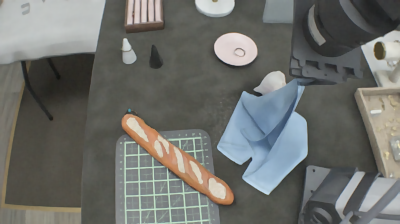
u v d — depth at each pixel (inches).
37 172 55.82
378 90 23.37
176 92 23.97
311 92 24.27
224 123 22.66
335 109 23.47
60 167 56.70
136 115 22.76
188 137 21.91
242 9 29.22
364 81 25.10
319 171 20.32
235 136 21.75
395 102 23.72
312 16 9.41
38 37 36.69
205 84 24.41
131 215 18.90
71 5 39.99
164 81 24.49
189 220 18.86
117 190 19.74
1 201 51.76
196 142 21.72
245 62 24.99
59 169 56.47
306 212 18.22
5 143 58.71
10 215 50.46
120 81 24.44
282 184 20.28
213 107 23.34
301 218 18.61
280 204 19.54
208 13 28.21
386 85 24.29
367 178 12.98
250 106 20.87
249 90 24.21
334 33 8.31
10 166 56.01
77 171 56.48
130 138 21.76
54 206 52.44
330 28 8.30
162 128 22.35
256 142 21.62
